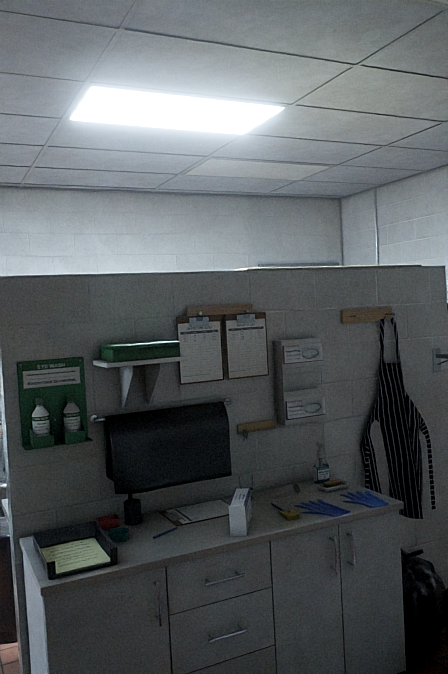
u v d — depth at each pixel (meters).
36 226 5.492
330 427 3.275
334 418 3.285
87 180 5.327
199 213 6.175
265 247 6.508
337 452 3.296
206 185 5.804
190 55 2.862
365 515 2.684
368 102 3.672
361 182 6.066
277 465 3.136
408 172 5.717
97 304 2.724
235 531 2.465
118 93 3.275
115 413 2.766
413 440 3.465
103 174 5.137
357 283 3.340
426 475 3.572
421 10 2.542
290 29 2.650
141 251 5.917
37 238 5.497
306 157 4.936
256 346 3.041
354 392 3.340
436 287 3.588
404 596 3.040
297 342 3.087
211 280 2.963
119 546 2.426
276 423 3.130
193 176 5.391
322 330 3.245
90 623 2.185
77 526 2.522
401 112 3.902
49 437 2.555
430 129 4.301
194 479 2.817
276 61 2.986
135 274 2.798
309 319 3.209
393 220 6.160
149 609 2.280
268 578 2.499
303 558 2.572
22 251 5.443
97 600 2.195
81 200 5.662
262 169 5.242
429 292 3.565
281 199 6.586
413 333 3.516
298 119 3.927
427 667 3.021
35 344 2.611
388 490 3.451
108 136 4.071
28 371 2.594
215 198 6.249
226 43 2.753
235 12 2.472
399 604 2.800
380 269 3.407
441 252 5.616
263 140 4.369
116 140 4.173
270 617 2.506
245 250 6.406
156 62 2.920
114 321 2.758
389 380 3.391
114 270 5.805
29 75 2.978
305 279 3.195
